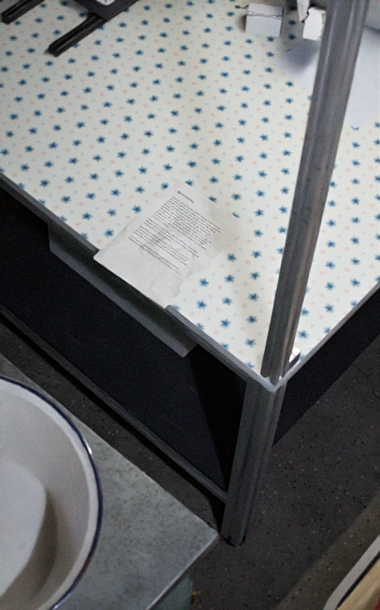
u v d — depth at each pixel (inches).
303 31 81.88
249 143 75.55
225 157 74.77
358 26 42.70
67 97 77.11
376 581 67.96
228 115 76.85
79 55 79.41
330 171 50.24
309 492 92.84
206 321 67.69
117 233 70.90
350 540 90.62
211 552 89.55
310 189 50.60
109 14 80.43
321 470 93.99
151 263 69.77
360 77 79.54
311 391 87.55
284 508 91.95
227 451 84.40
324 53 43.98
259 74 79.17
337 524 91.35
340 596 77.22
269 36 81.39
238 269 69.87
